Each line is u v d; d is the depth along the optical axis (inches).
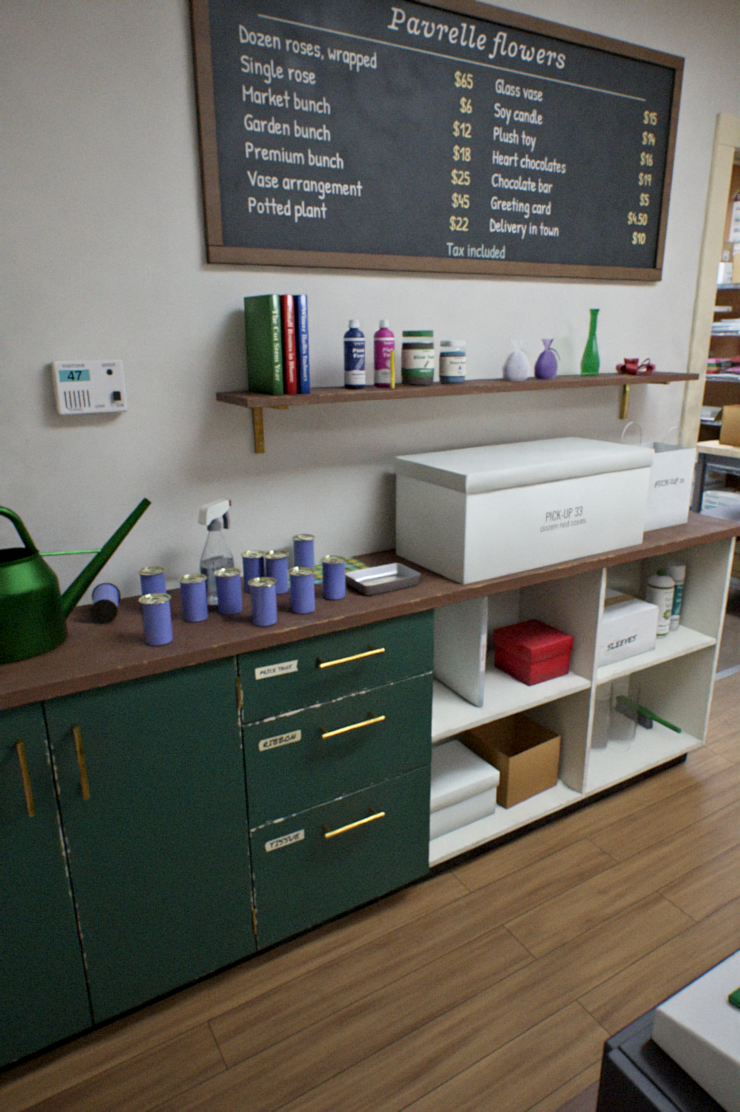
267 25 60.34
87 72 55.14
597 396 91.59
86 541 63.88
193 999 66.49
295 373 62.57
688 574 97.49
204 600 60.89
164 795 58.05
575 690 82.95
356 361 67.49
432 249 73.62
